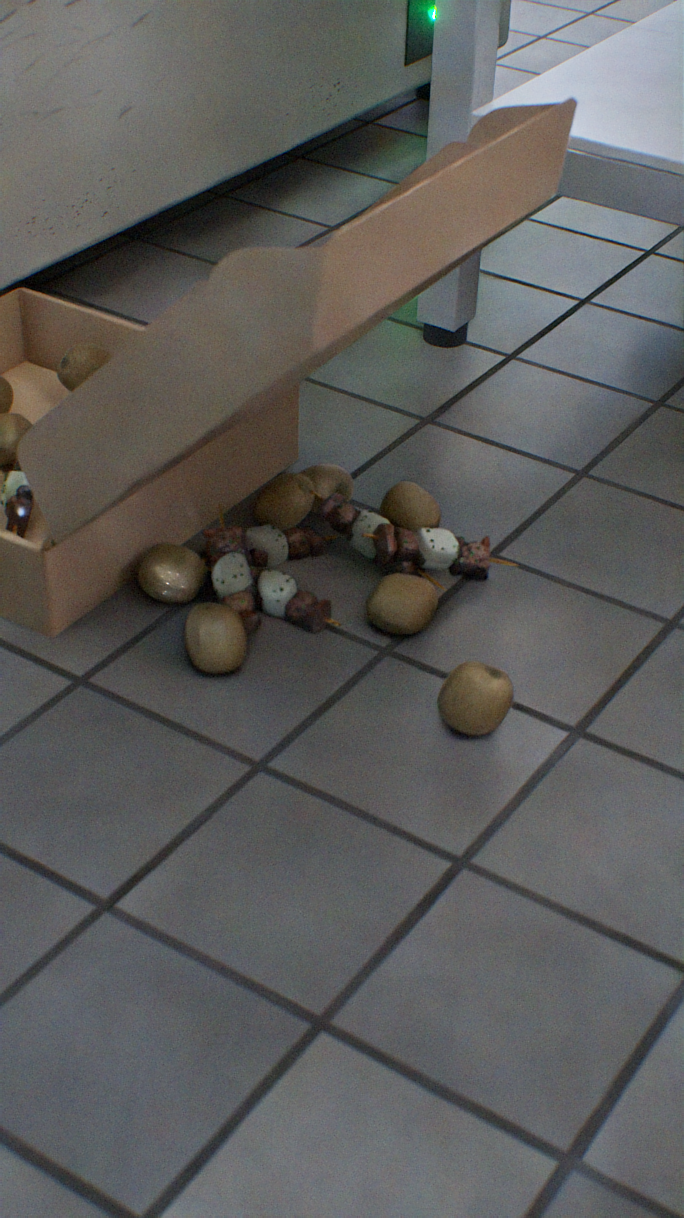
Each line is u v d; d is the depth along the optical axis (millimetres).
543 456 1430
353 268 935
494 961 956
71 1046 897
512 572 1283
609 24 2486
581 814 1060
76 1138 850
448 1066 893
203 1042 902
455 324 1572
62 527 1147
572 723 1134
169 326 998
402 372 1550
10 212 1497
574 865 1022
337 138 2055
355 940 966
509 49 2372
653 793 1078
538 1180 837
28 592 1184
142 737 1110
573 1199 828
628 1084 887
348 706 1143
